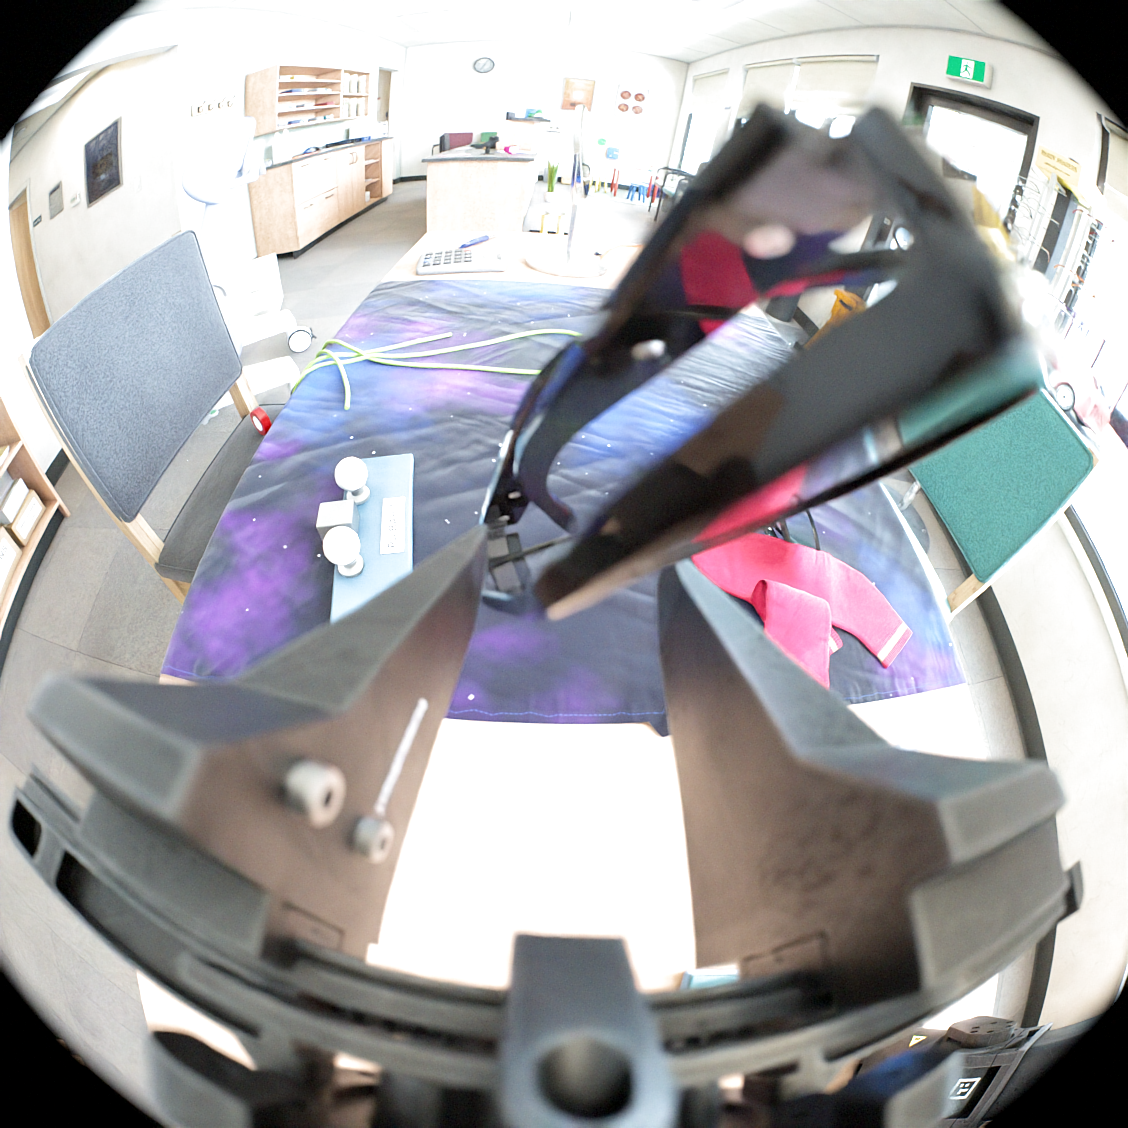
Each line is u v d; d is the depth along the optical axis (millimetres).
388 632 57
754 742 54
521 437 79
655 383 473
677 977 167
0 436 653
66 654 796
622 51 3611
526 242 770
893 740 258
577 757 241
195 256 492
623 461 387
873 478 64
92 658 825
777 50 1824
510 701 256
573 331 527
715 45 2525
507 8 2024
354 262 2604
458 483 351
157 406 507
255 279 1774
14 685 640
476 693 256
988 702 1095
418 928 172
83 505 1131
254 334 1583
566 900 193
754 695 56
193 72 722
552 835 214
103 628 890
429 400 413
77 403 335
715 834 61
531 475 98
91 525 1087
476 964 165
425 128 4586
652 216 4357
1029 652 1055
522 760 237
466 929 176
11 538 754
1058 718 847
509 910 186
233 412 1508
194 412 608
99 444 396
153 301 432
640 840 216
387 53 2907
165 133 960
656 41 2885
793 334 2546
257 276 1768
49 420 300
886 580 347
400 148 4808
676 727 81
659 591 98
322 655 51
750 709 56
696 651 75
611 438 404
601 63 3817
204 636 245
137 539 512
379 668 51
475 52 3540
